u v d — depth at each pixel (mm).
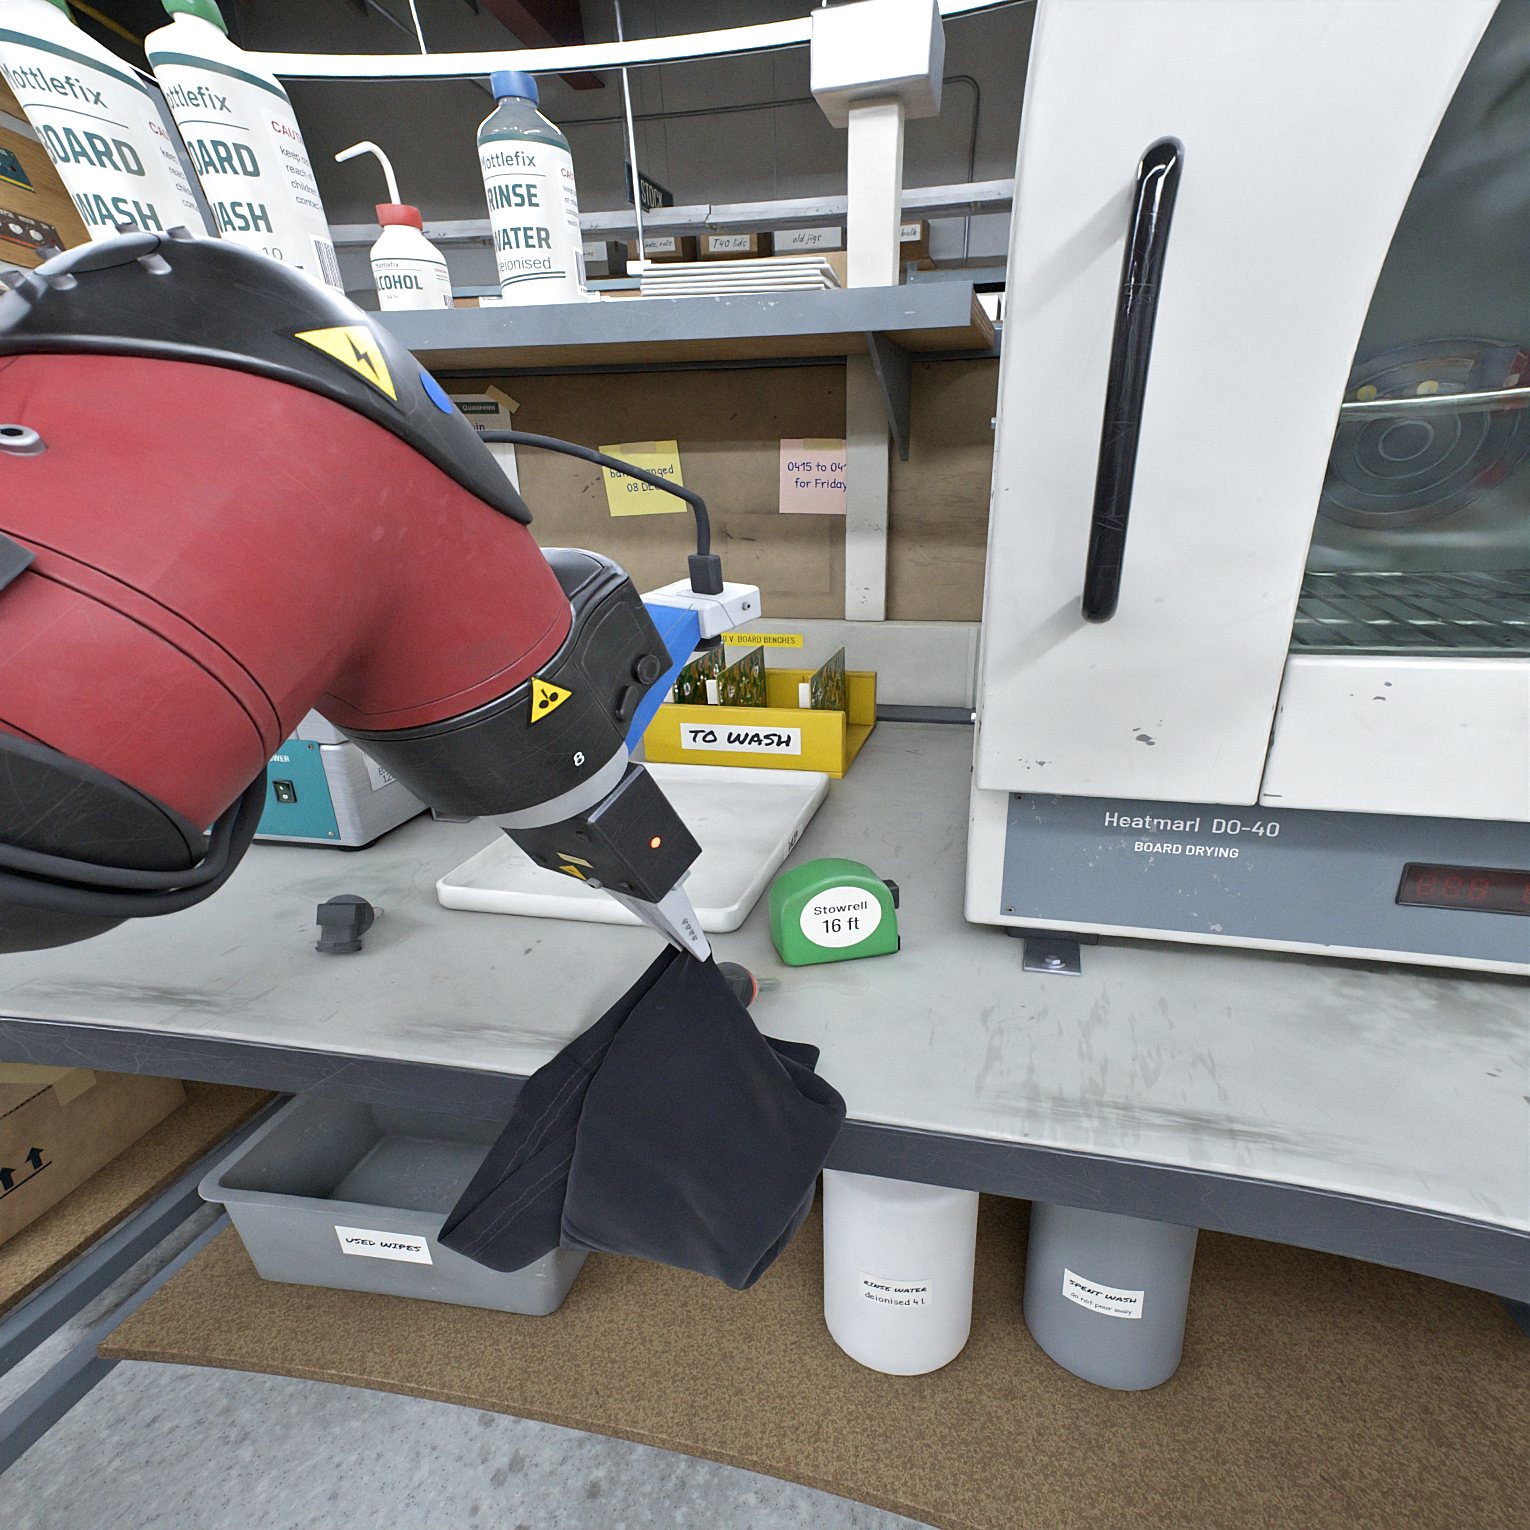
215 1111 1455
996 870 567
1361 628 873
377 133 6165
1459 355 781
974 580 1104
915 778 904
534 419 1144
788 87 5572
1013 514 443
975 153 5484
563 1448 1147
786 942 564
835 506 1104
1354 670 438
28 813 158
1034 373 418
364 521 220
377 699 270
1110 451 382
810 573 1143
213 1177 1110
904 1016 525
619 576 321
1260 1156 421
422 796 322
